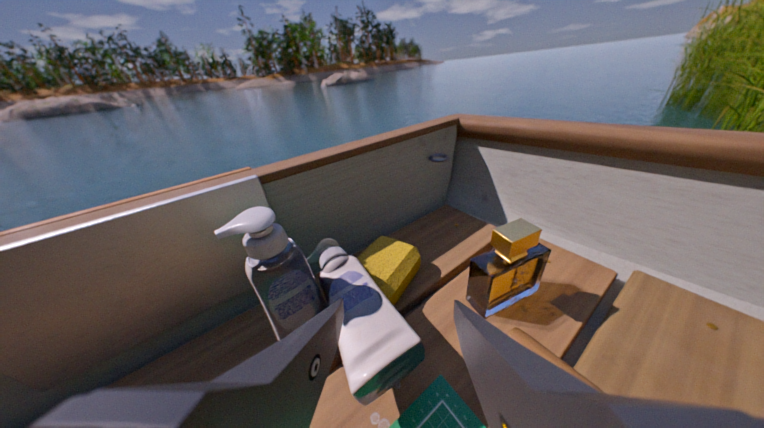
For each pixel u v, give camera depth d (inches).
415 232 17.19
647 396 8.14
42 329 8.69
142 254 9.57
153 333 10.90
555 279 12.55
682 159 11.23
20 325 8.33
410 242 16.27
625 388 8.37
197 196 9.93
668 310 10.60
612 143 12.67
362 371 6.92
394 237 16.92
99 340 9.80
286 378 2.69
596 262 14.35
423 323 11.12
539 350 8.28
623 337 9.80
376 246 13.55
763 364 8.64
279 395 2.57
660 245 12.83
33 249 7.84
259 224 7.37
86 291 9.00
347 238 16.23
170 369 10.44
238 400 2.02
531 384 2.37
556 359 8.04
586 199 14.69
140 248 9.46
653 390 8.26
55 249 8.13
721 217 11.33
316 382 3.41
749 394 7.97
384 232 18.25
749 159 9.96
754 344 9.19
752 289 11.06
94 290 9.12
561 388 2.32
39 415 9.90
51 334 8.88
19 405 9.41
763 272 10.80
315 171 13.02
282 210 12.74
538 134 14.89
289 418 2.77
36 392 9.56
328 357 3.79
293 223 13.41
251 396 2.16
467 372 9.23
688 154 11.03
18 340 8.44
